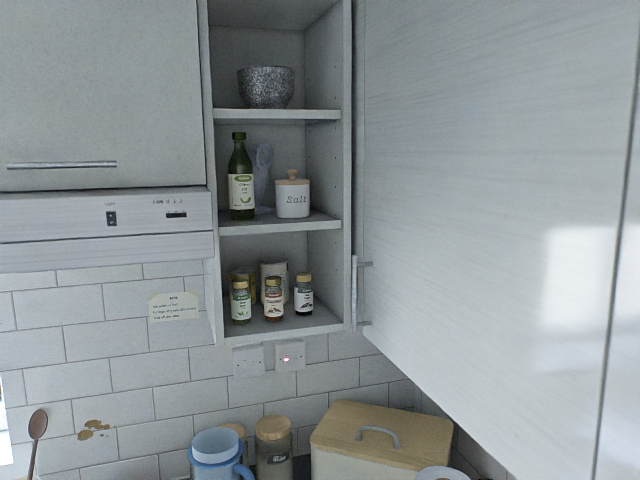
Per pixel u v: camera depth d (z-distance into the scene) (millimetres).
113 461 1302
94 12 821
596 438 479
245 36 1193
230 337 1016
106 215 779
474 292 655
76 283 1194
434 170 732
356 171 1034
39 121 826
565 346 507
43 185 845
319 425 1289
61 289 1187
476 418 671
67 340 1212
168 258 822
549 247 519
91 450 1279
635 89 416
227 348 1338
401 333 878
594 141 456
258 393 1390
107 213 775
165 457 1343
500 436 622
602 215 453
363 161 994
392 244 889
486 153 611
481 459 1221
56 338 1204
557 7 487
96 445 1281
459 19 646
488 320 630
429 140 740
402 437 1231
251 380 1376
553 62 497
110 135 862
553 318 521
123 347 1255
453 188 687
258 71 1007
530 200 542
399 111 827
